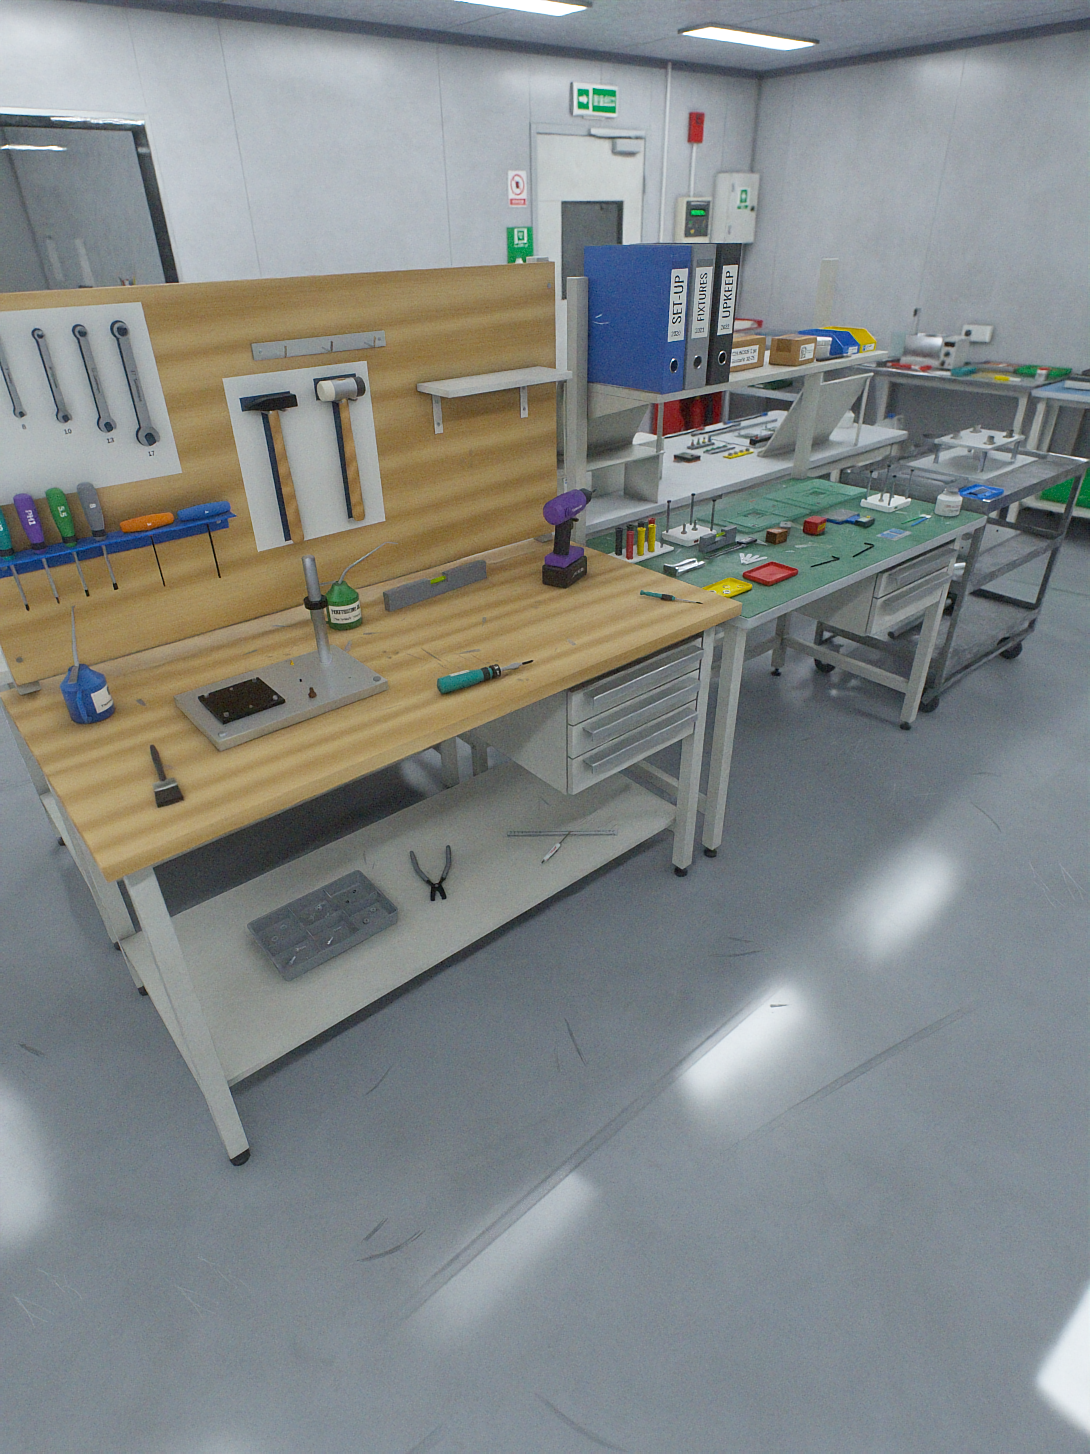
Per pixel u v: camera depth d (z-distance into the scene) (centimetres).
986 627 330.1
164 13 354.1
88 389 149.1
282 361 168.7
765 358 256.2
